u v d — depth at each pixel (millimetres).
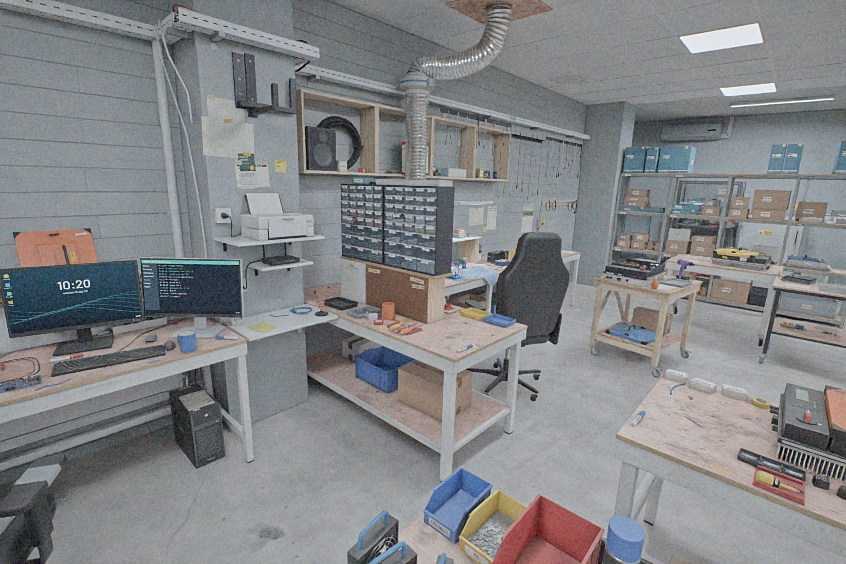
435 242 2456
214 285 2273
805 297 5654
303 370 3057
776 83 4995
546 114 5804
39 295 1965
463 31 3669
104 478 2264
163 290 2265
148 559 1787
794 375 3786
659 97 6012
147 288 2260
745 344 4542
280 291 2806
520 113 5307
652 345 3803
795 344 4575
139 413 2626
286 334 2899
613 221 6870
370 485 2281
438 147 4276
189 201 2595
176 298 2275
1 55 1915
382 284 2845
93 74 2176
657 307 5906
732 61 4242
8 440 2144
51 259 2110
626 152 6581
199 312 2291
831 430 1236
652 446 1383
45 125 2073
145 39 2302
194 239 2635
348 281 3090
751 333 4904
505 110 5049
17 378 1733
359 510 2103
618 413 3079
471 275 4017
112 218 2351
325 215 3409
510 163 5320
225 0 2246
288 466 2414
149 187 2459
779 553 1892
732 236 7025
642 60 4324
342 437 2706
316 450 2567
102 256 2347
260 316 2669
